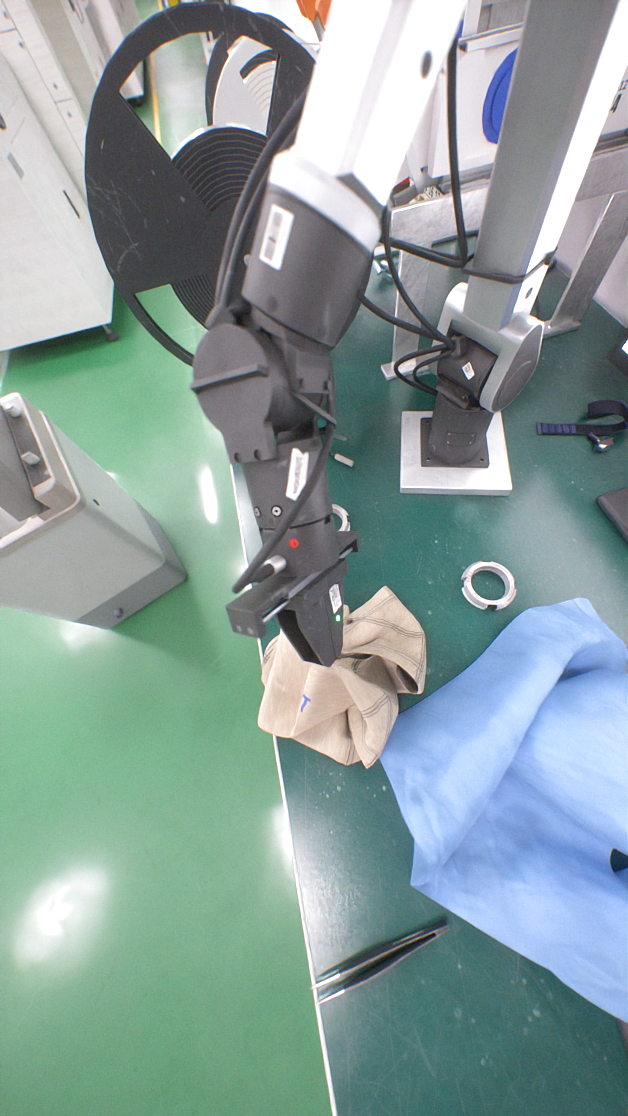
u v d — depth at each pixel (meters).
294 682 0.342
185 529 1.382
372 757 0.306
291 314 0.170
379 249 0.724
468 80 0.329
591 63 0.170
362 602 0.397
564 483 0.439
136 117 0.309
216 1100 0.726
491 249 0.258
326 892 0.289
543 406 0.499
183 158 0.329
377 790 0.317
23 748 1.077
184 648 1.165
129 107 0.303
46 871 0.931
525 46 0.183
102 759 1.040
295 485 0.214
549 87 0.185
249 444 0.198
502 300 0.275
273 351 0.181
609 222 0.442
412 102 0.138
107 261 0.378
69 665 1.181
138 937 0.853
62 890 0.910
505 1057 0.241
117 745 1.053
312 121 0.146
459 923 0.273
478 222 0.405
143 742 1.049
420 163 0.385
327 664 0.280
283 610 0.259
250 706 1.063
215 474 1.493
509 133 0.209
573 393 0.504
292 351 0.183
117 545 0.936
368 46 0.125
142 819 0.961
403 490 0.450
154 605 1.248
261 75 0.391
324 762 0.331
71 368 1.954
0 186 1.410
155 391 1.786
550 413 0.492
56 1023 0.801
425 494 0.453
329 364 0.220
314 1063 0.735
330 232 0.151
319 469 0.192
